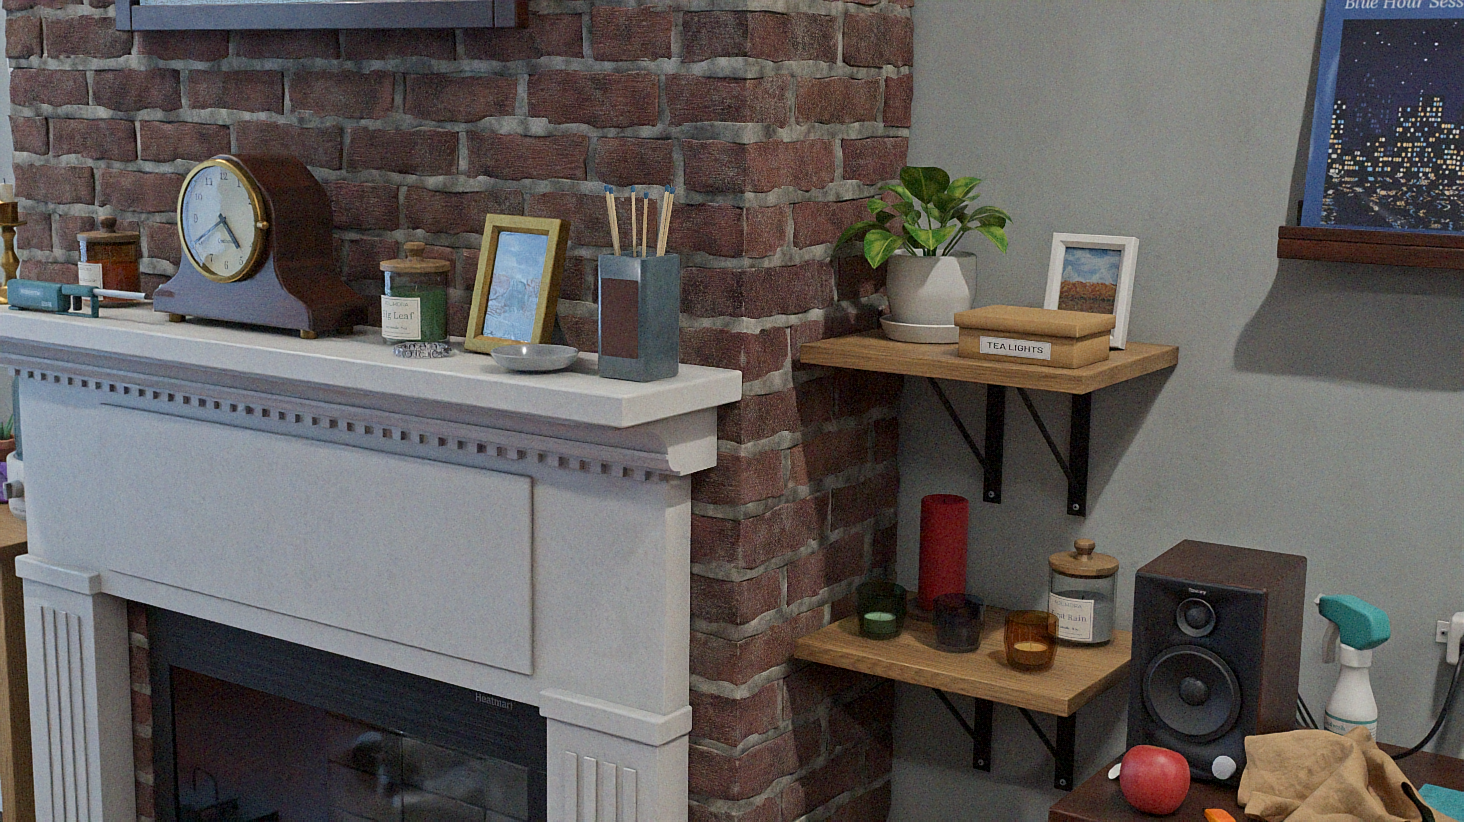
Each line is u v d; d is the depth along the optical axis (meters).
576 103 2.154
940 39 2.291
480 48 2.226
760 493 2.129
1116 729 2.282
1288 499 2.118
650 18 2.079
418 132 2.302
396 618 2.358
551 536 2.197
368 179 2.368
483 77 2.234
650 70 2.090
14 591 2.950
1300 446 2.102
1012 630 2.250
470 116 2.251
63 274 2.756
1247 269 2.109
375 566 2.367
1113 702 2.279
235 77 2.483
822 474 2.248
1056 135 2.220
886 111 2.276
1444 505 2.019
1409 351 2.018
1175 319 2.166
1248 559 1.974
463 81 2.252
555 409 1.942
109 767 2.775
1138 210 2.174
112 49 2.618
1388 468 2.048
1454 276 1.980
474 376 2.004
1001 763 2.382
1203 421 2.163
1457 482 2.008
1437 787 1.909
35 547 2.799
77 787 2.801
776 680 2.211
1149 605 1.919
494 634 2.263
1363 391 2.052
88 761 2.776
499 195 2.244
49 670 2.794
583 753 2.199
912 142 2.333
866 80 2.228
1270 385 2.112
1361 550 2.078
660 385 1.955
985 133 2.273
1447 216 1.927
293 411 2.396
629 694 2.161
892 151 2.300
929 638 2.213
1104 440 2.238
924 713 2.438
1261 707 1.885
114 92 2.628
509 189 2.233
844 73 2.187
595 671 2.186
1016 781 2.373
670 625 2.125
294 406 2.363
